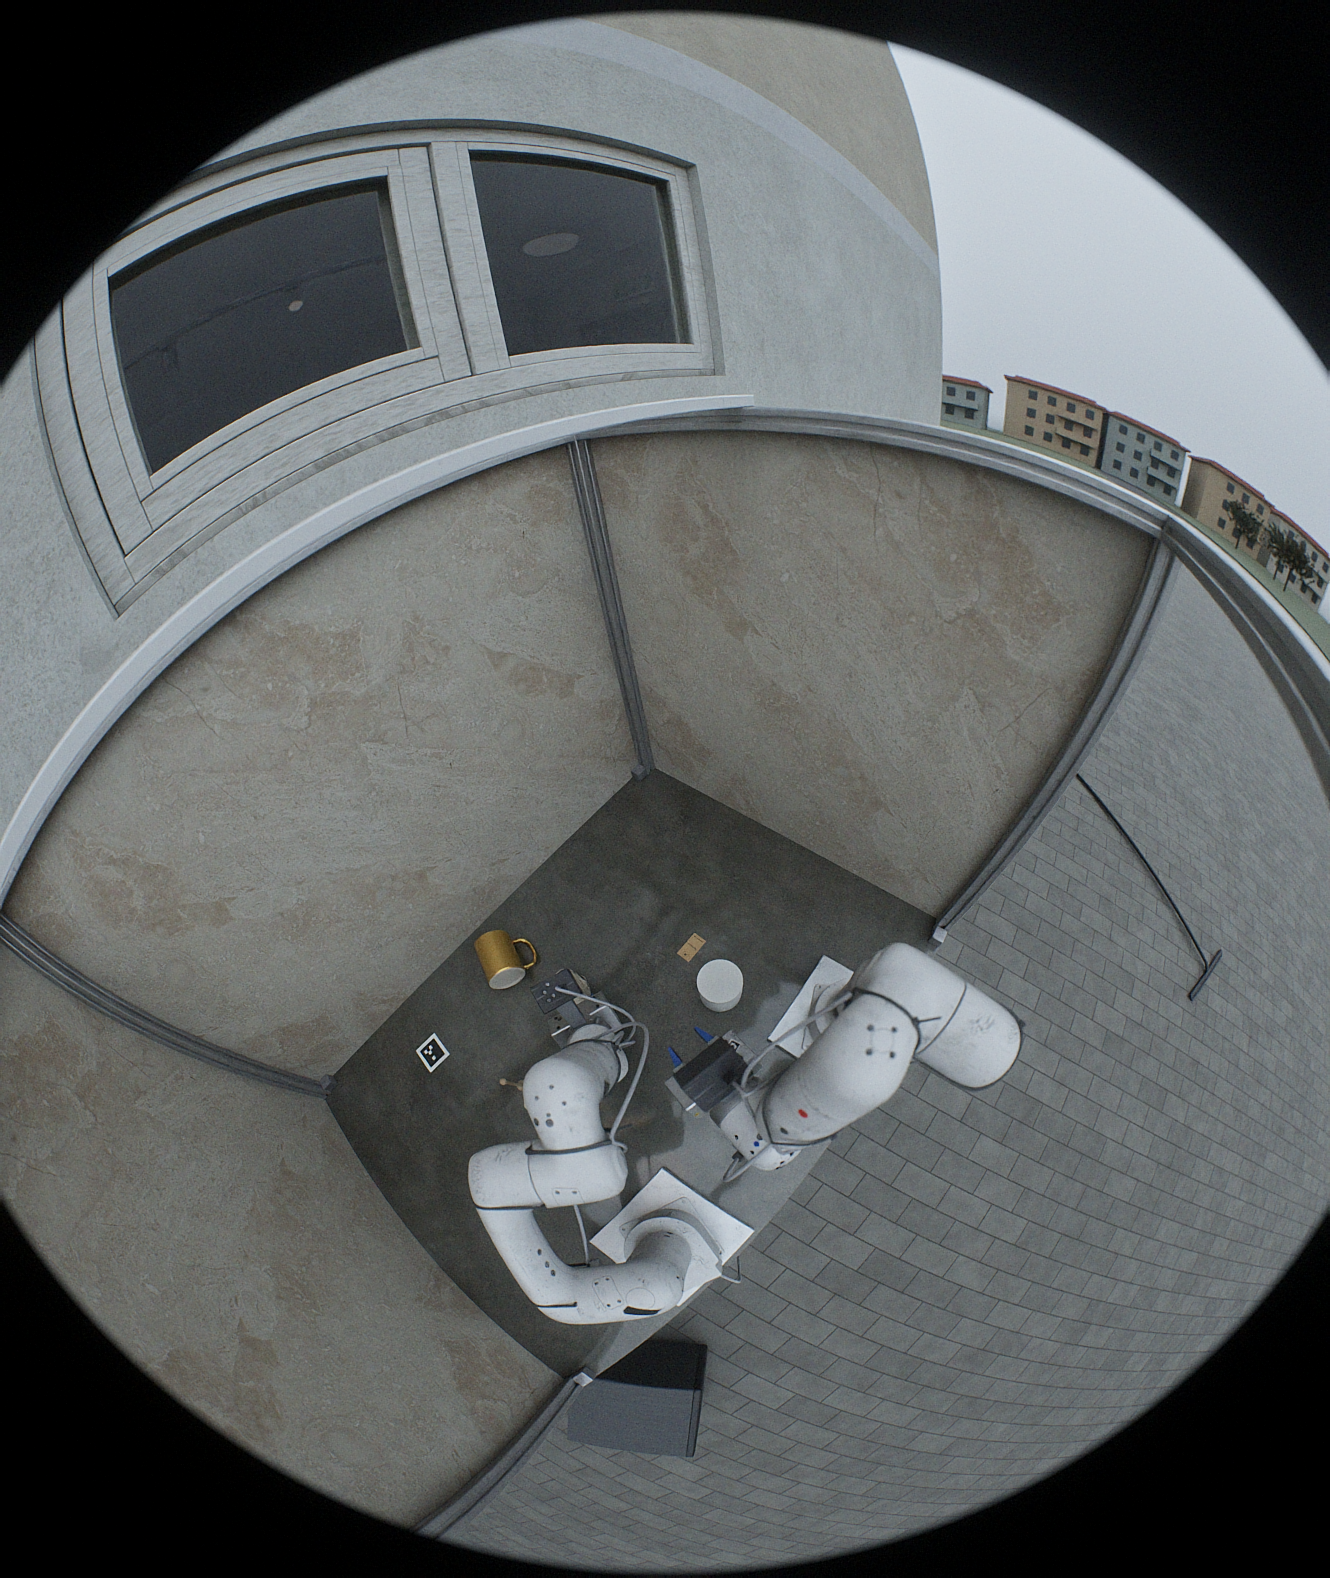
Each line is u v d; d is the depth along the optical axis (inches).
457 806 29.76
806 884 35.71
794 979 30.75
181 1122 9.78
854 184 17.73
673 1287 11.20
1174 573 7.64
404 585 19.96
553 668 31.45
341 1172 19.27
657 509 23.95
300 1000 23.15
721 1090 15.17
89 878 8.95
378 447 16.62
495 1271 17.48
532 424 22.62
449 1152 23.74
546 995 23.89
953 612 17.08
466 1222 20.03
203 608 5.58
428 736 25.58
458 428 19.38
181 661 11.63
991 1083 10.53
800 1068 12.04
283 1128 17.99
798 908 34.44
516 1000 31.89
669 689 35.83
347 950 25.77
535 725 32.55
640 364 25.83
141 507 8.07
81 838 8.39
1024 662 15.92
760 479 18.71
